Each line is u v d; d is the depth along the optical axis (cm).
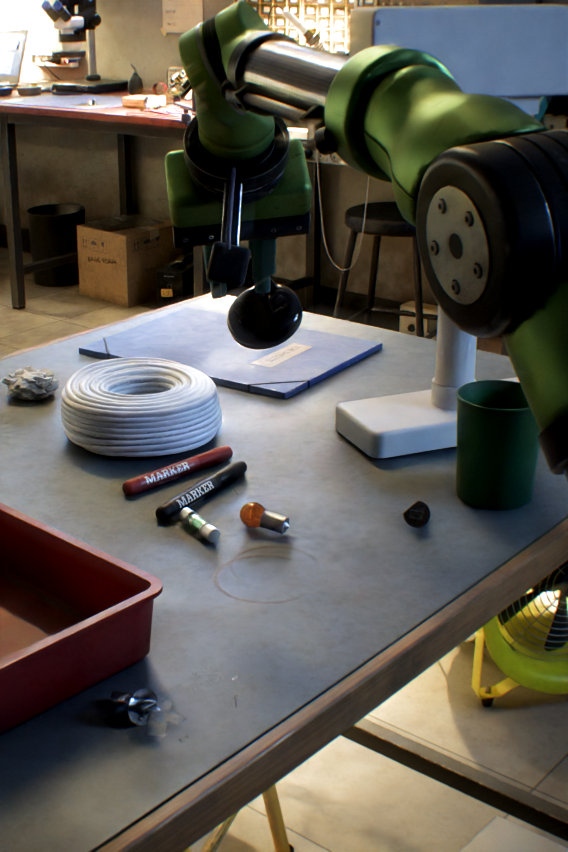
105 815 72.0
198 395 125.7
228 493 116.0
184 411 123.5
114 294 469.4
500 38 114.3
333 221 434.0
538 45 115.9
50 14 428.3
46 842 69.7
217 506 113.3
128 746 78.5
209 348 156.6
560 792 188.2
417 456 123.3
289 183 80.1
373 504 112.7
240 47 67.2
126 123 399.4
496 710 210.3
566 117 330.3
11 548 99.3
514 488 109.8
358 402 129.6
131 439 122.8
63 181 529.8
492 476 109.5
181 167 81.3
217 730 80.0
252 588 98.2
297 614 94.1
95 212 520.6
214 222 81.8
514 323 44.8
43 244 492.5
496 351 357.5
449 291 47.3
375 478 118.3
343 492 115.5
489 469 109.3
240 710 82.1
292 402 139.2
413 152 48.6
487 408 107.3
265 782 78.5
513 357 45.5
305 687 84.5
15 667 78.5
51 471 122.0
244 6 71.2
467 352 124.9
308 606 95.2
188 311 173.3
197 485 114.2
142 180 495.7
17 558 98.9
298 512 111.6
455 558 102.0
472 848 80.1
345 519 109.9
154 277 471.1
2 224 567.7
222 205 80.4
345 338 159.3
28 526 96.9
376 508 111.9
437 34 112.1
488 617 98.1
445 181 45.9
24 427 133.8
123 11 477.9
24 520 97.3
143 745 78.6
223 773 75.6
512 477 109.3
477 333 46.4
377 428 122.3
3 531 99.7
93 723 81.0
